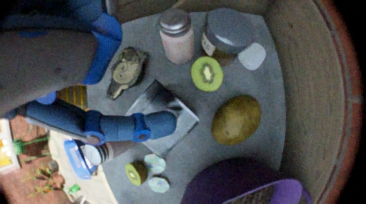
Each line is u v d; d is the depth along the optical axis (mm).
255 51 195
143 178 193
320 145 75
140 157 237
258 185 88
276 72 191
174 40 137
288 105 178
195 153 221
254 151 204
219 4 178
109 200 1293
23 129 895
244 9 179
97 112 66
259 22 190
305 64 108
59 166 1475
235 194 93
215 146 216
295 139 150
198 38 214
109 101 243
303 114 130
